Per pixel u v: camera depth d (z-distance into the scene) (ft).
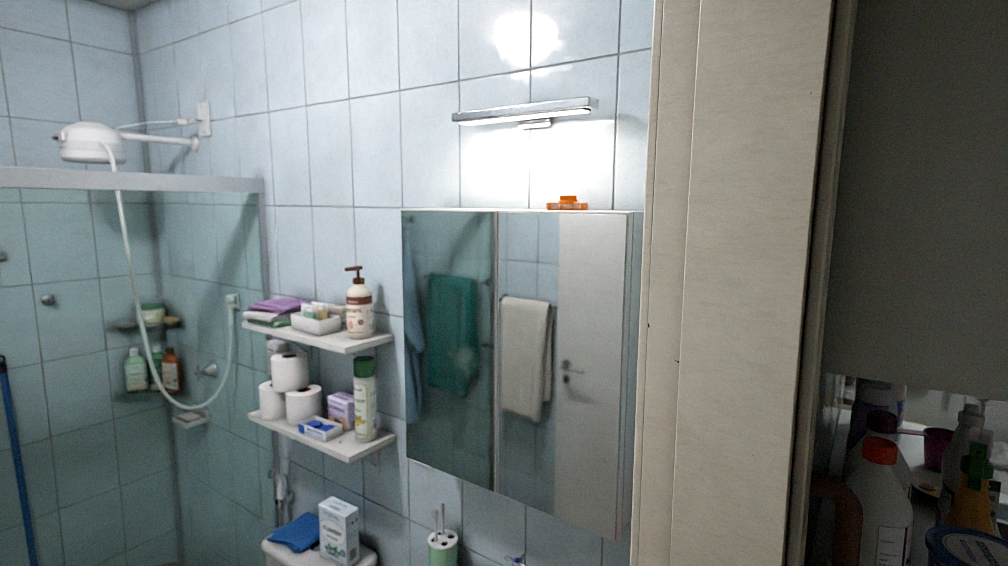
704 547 1.748
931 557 2.138
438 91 4.264
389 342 4.965
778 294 1.531
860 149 1.894
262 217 5.914
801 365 1.571
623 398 3.114
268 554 5.430
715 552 1.729
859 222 1.920
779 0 1.450
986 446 2.295
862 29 1.855
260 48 5.610
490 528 4.483
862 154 1.893
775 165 1.498
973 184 1.736
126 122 7.227
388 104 4.612
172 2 6.550
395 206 4.709
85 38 6.809
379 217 4.848
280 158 5.637
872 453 2.119
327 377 5.602
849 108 1.900
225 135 6.221
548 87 3.682
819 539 2.807
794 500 1.624
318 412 5.309
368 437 4.872
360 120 4.843
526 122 3.764
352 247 5.119
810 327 1.543
